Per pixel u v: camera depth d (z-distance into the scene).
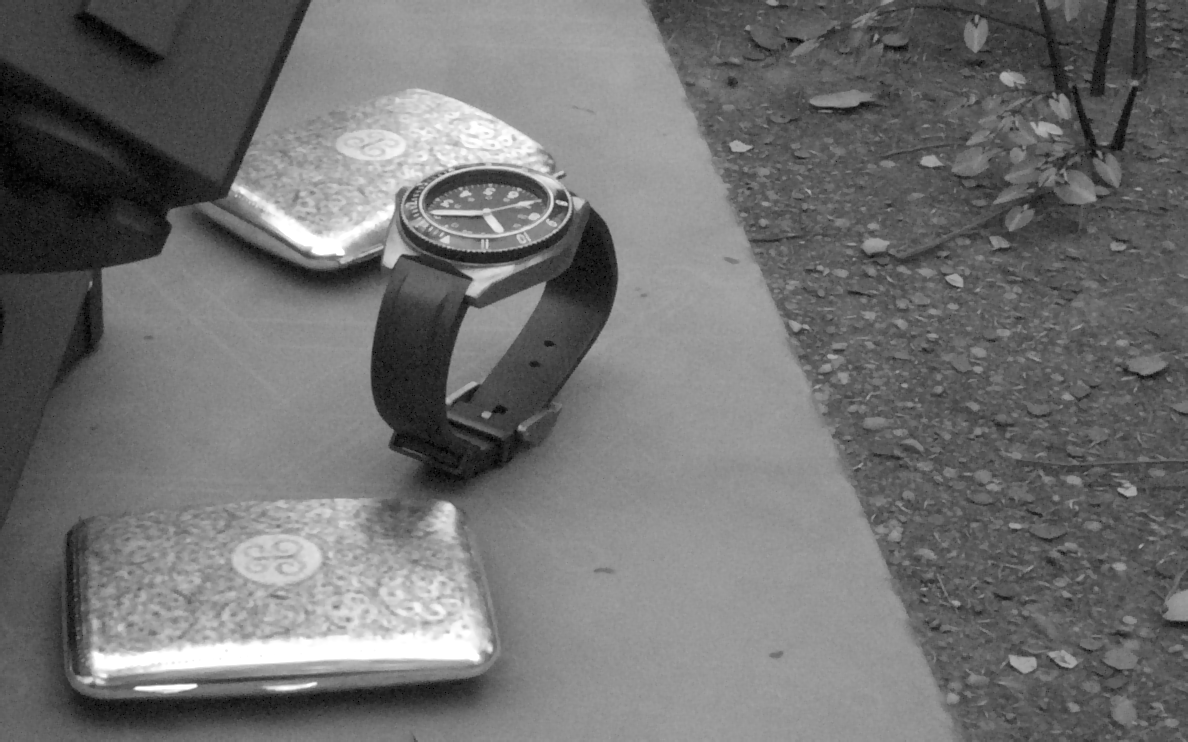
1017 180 2.974
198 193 0.329
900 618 0.685
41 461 0.726
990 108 2.947
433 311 0.691
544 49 0.945
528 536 0.707
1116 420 2.643
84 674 0.633
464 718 0.645
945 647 2.336
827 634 0.678
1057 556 2.450
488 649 0.646
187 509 0.680
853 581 0.697
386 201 0.814
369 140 0.840
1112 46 3.336
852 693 0.659
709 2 3.386
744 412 0.760
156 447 0.733
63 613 0.652
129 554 0.661
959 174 3.021
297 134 0.845
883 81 3.232
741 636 0.676
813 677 0.664
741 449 0.745
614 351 0.784
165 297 0.798
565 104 0.911
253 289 0.804
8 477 0.432
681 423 0.754
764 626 0.680
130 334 0.780
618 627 0.677
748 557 0.703
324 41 0.943
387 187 0.820
